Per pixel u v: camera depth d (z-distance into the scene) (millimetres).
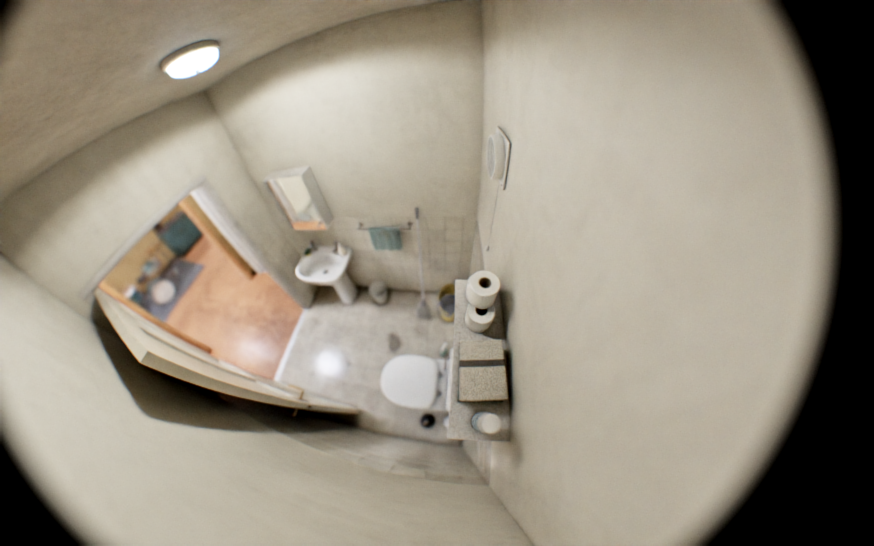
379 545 174
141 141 824
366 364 1986
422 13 793
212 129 1324
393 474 560
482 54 876
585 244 277
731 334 51
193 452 263
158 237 3623
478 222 1537
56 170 395
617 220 203
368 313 2442
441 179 1453
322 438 867
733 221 61
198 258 3895
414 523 254
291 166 1600
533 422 345
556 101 329
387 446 1027
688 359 82
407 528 234
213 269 3520
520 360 512
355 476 481
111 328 623
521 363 500
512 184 684
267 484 283
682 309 100
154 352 362
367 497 353
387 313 2404
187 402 524
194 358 753
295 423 1009
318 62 1033
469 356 607
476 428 431
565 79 281
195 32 347
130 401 278
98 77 224
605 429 149
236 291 3007
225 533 106
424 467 690
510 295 688
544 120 395
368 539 187
